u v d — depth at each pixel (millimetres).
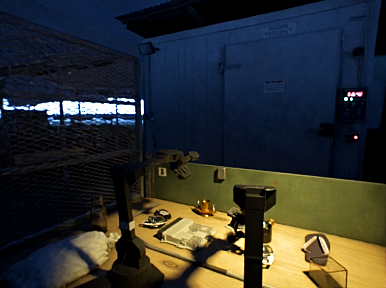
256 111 2441
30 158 1035
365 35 2016
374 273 854
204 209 1323
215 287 770
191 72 2865
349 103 2054
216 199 1402
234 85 2527
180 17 2864
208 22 2849
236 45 2471
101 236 943
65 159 1164
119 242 761
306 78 2182
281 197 1216
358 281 810
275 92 2328
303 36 2159
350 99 2047
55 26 1067
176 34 2901
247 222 518
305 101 2206
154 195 1636
